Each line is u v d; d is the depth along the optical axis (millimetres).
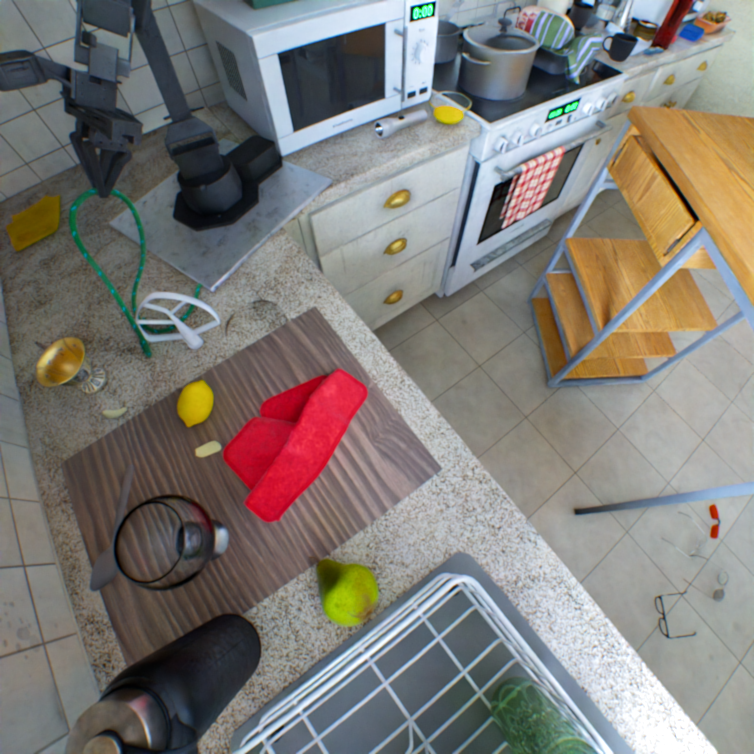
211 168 709
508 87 958
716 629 1104
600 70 1119
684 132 834
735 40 1453
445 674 405
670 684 1038
